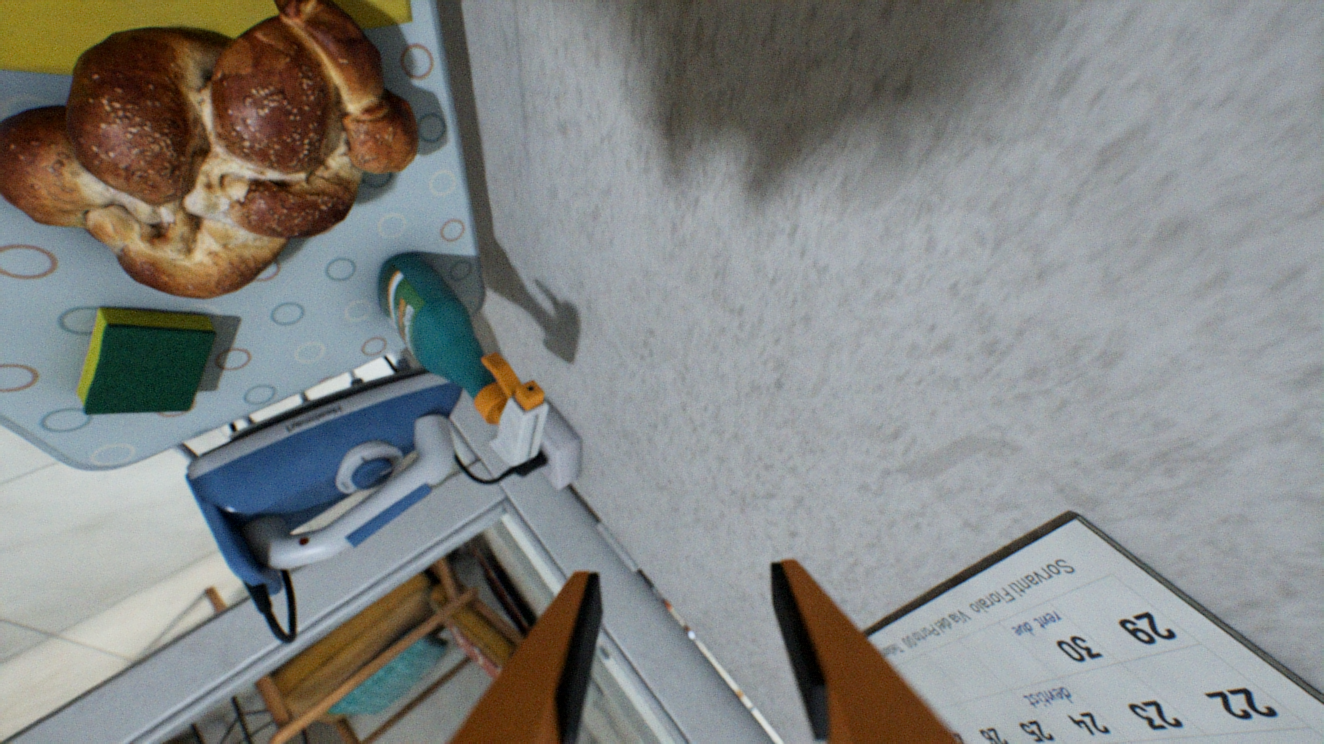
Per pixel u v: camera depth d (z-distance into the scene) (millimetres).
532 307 634
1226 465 199
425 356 488
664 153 344
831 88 243
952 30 200
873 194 251
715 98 294
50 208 311
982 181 214
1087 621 264
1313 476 184
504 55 432
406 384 613
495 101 477
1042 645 290
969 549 305
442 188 493
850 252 274
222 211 348
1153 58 167
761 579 512
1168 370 198
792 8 240
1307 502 189
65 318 378
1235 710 234
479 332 850
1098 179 188
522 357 746
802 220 288
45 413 409
